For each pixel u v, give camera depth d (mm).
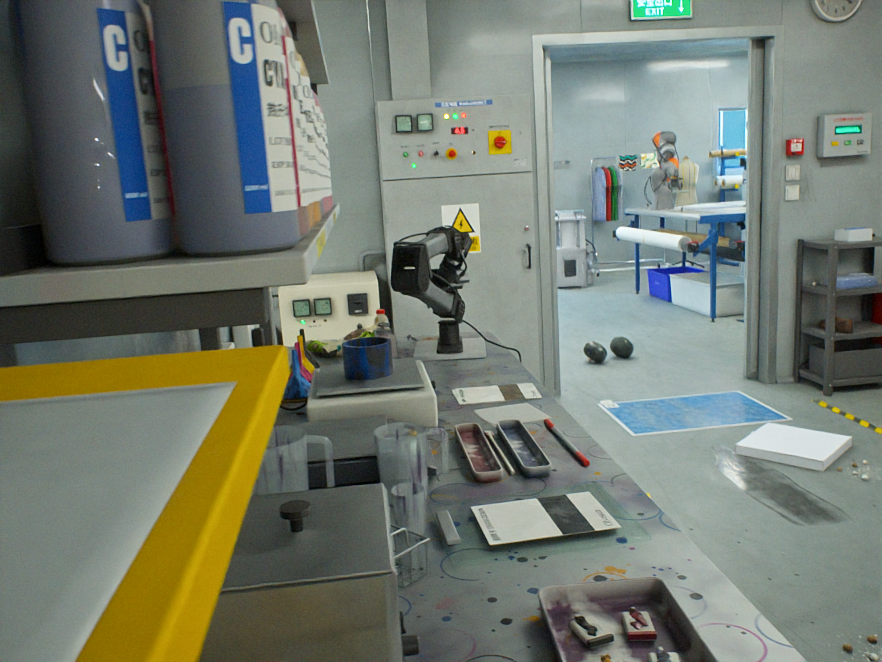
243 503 245
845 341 4780
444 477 1324
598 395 4810
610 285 9346
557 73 10109
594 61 10135
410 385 1565
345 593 614
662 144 7418
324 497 768
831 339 4442
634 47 9556
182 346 1234
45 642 148
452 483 1296
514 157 4057
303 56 1517
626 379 5135
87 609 159
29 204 693
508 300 4198
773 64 4468
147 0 1189
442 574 999
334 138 4258
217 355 405
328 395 1572
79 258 524
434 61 4243
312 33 1296
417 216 4056
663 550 1025
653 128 10393
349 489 785
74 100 504
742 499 3201
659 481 3438
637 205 10567
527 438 1473
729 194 10690
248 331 1684
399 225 4054
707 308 7078
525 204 4110
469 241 2313
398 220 4048
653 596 902
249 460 264
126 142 522
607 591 900
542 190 4442
